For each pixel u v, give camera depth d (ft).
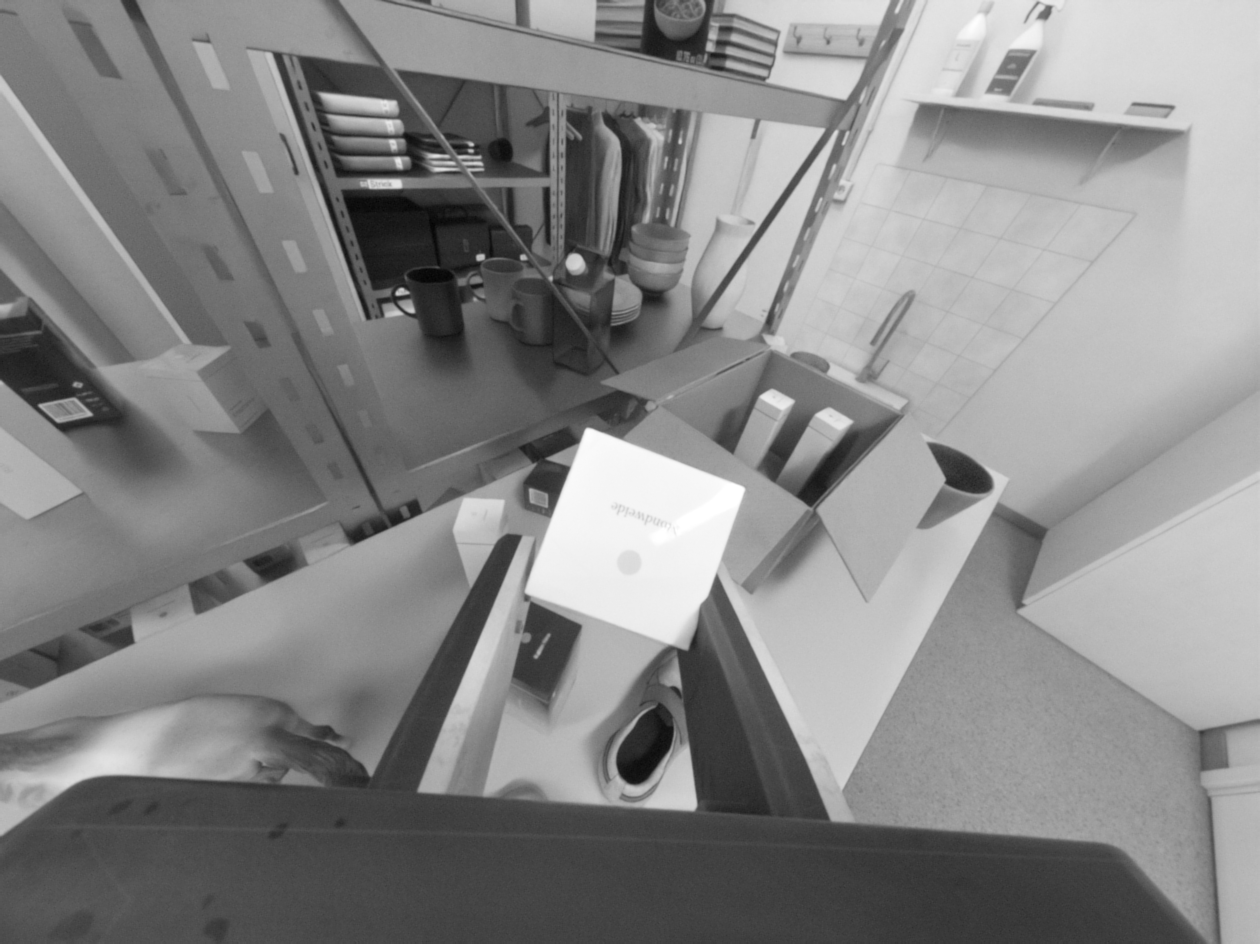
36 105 3.310
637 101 1.276
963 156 5.190
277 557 2.538
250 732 0.769
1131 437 5.071
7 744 0.674
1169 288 4.437
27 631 1.047
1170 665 4.255
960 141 5.158
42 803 0.720
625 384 1.621
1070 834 3.521
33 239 4.539
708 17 1.369
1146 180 4.281
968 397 6.116
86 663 2.063
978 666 4.539
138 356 5.622
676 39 1.368
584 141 6.647
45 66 3.242
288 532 1.359
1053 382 5.390
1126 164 4.332
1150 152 4.201
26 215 4.438
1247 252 4.026
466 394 1.931
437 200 6.854
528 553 0.285
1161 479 4.505
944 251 5.664
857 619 1.515
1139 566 4.127
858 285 6.620
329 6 0.775
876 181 5.920
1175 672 4.248
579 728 1.155
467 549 1.142
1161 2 3.860
